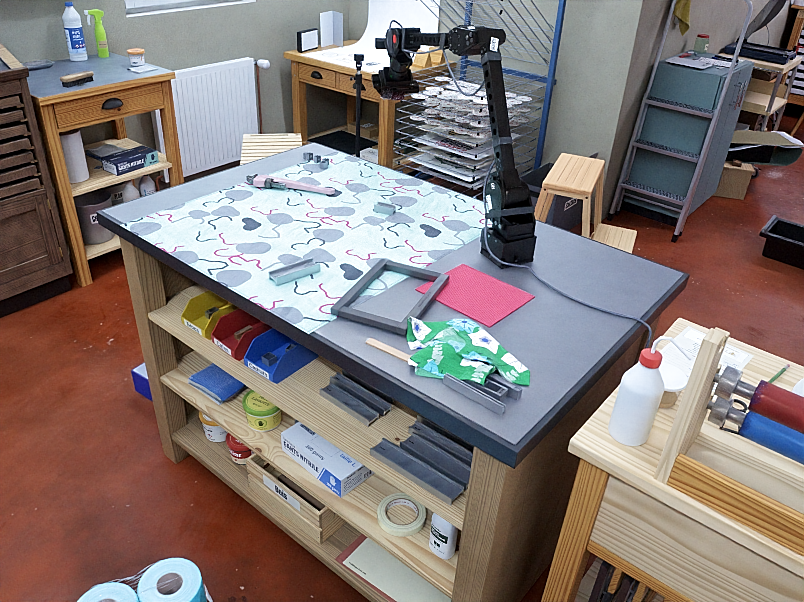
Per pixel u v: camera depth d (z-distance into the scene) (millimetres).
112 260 3320
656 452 1121
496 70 1516
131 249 1763
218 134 3951
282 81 4283
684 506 1037
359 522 1572
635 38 3358
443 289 1463
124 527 1964
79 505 2024
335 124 4814
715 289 3333
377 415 1534
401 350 1271
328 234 1670
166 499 2063
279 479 1955
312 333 1309
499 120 1523
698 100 3575
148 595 1349
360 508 1608
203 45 3738
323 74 4020
